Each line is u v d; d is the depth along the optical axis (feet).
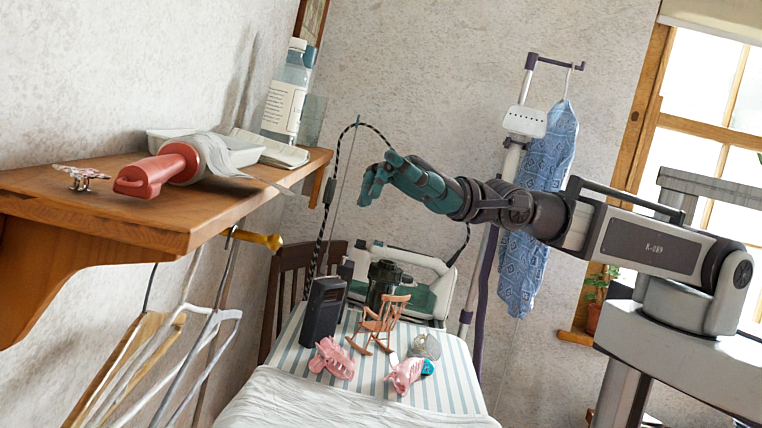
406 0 7.084
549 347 7.388
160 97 2.713
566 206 3.300
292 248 6.212
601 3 7.081
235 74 3.807
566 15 7.092
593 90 7.156
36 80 1.768
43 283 1.675
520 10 7.089
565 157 5.629
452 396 3.620
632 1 7.078
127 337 2.370
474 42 7.118
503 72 7.143
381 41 7.120
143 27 2.378
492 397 7.437
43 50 1.766
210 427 5.978
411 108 7.177
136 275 2.958
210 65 3.287
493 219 3.057
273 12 4.400
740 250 3.883
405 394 3.407
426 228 7.284
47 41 1.775
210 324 2.452
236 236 2.479
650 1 7.078
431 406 3.426
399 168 2.710
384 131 7.198
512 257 6.786
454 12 7.093
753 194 4.412
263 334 6.040
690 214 4.937
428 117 7.184
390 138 7.204
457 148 7.211
